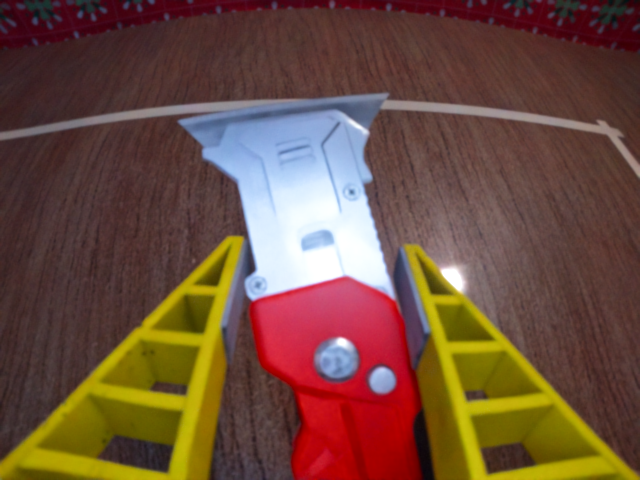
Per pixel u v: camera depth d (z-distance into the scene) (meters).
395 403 0.084
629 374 0.149
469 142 0.251
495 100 0.289
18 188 0.226
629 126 0.289
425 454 0.083
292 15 0.393
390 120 0.263
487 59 0.340
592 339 0.162
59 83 0.323
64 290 0.177
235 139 0.099
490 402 0.058
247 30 0.366
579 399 0.144
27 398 0.141
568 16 0.388
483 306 0.176
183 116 0.267
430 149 0.245
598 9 0.377
